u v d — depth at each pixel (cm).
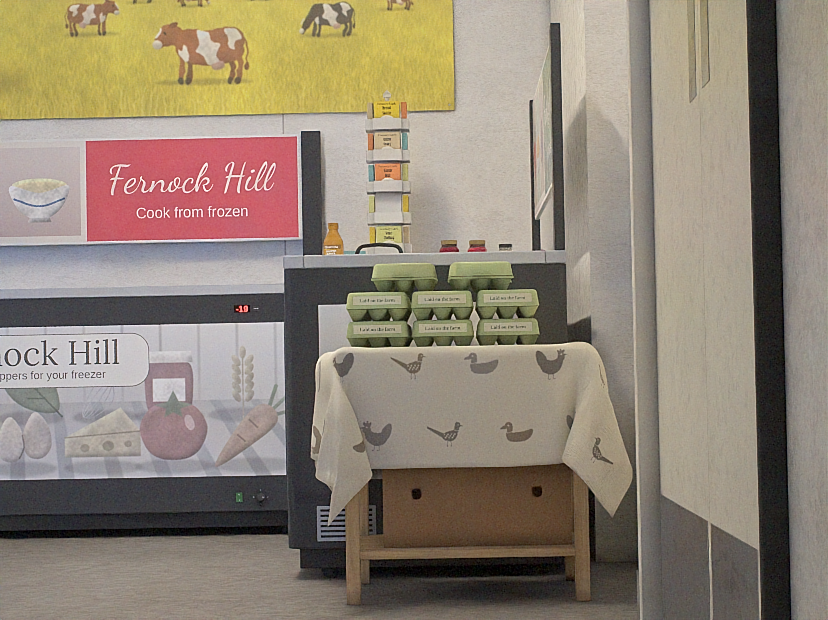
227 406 713.7
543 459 485.0
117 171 787.3
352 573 488.8
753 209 244.9
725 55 300.5
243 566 595.6
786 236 241.3
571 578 536.6
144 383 714.5
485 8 795.9
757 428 244.5
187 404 714.0
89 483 713.7
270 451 712.9
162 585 544.6
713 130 315.9
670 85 376.4
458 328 492.6
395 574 562.7
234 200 786.1
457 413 487.0
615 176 592.6
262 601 500.7
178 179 786.7
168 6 796.8
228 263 794.4
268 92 795.0
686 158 353.0
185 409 713.9
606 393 483.8
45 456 714.2
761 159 244.8
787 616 243.0
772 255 244.4
